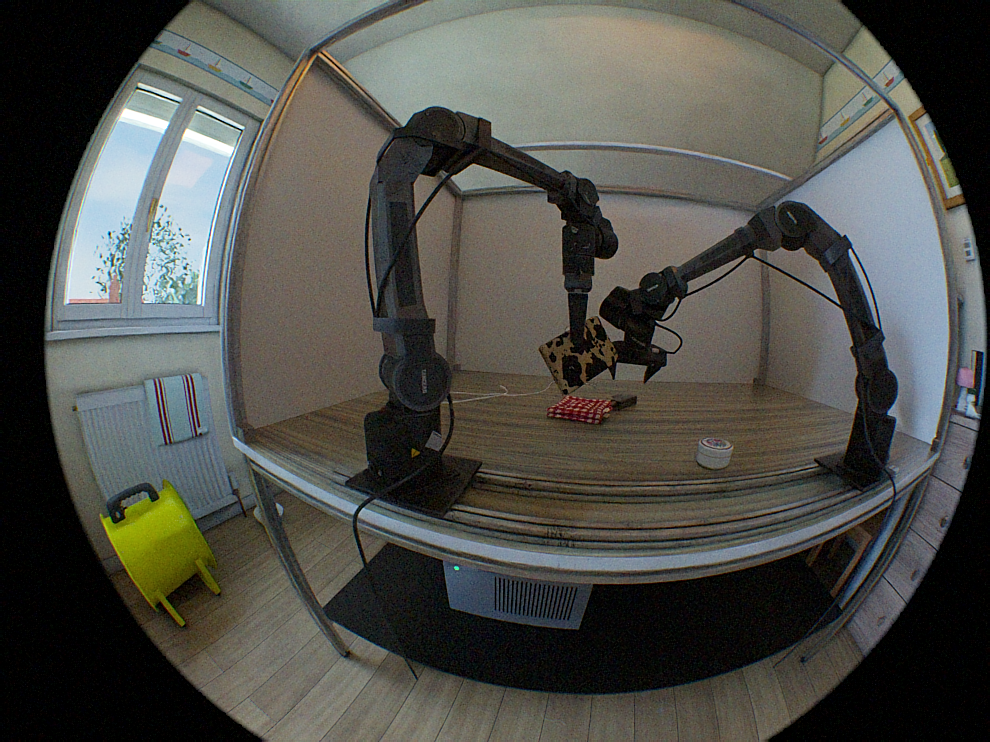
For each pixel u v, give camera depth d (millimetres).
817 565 475
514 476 339
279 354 459
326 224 551
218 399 836
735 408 670
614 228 1142
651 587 580
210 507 612
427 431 290
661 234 1101
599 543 222
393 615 469
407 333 261
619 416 660
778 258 877
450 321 1285
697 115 985
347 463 354
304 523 962
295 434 411
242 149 752
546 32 831
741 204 980
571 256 446
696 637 348
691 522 216
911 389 193
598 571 220
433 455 297
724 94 835
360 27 276
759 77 659
